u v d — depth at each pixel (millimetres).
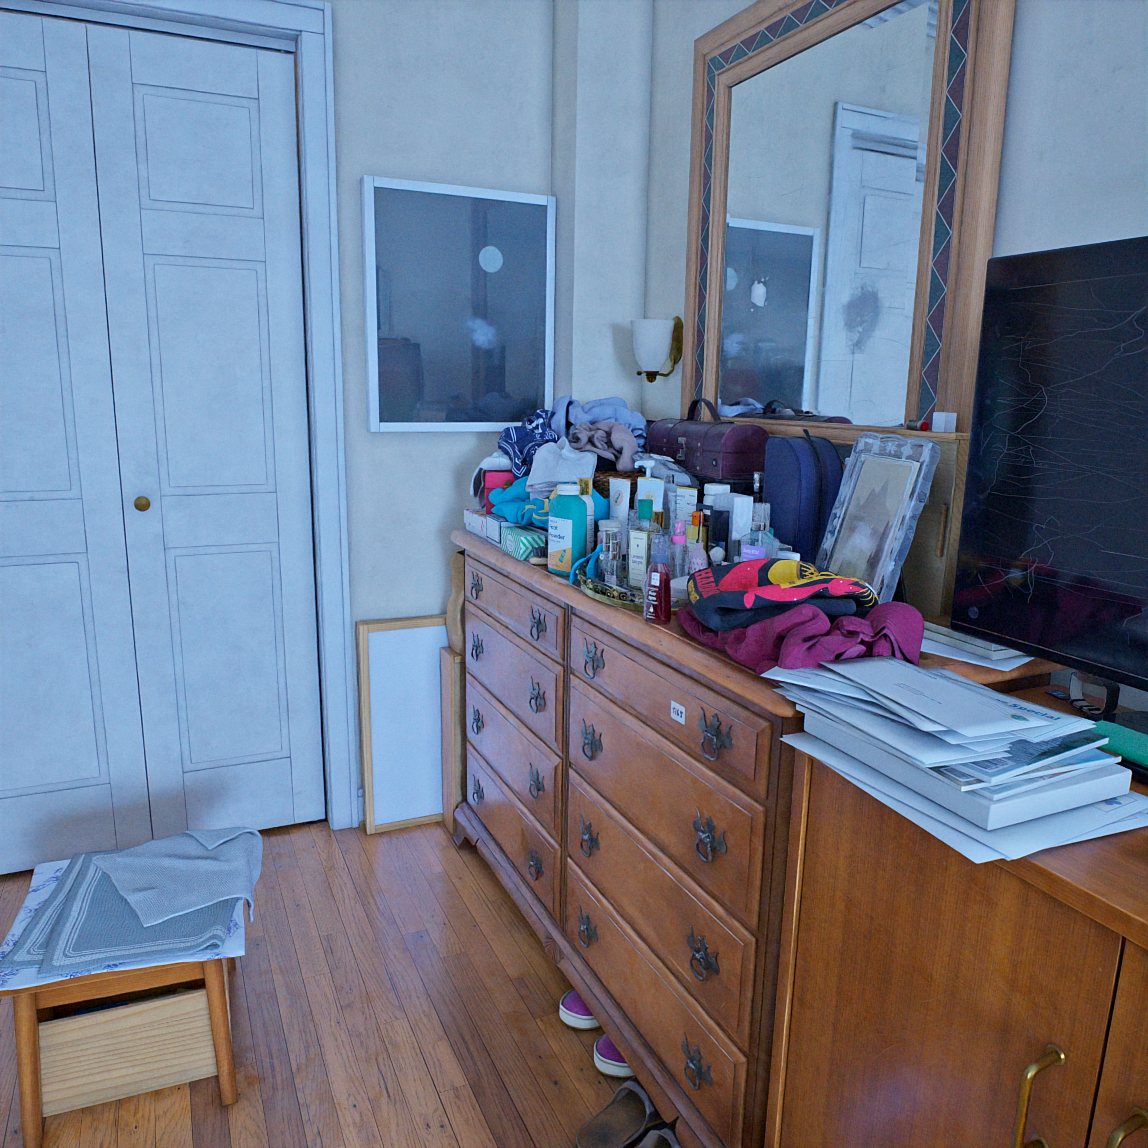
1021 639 1126
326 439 2247
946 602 1359
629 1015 1547
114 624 2170
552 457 1998
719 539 1576
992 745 840
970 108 1363
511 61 2270
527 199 2313
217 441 2191
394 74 2158
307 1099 1519
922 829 893
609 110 2242
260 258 2150
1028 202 1321
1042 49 1279
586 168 2246
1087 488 1029
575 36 2182
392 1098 1526
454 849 2371
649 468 1799
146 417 2112
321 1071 1583
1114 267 979
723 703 1211
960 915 855
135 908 1526
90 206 1980
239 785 2377
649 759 1408
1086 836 803
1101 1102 728
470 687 2249
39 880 1631
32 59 1880
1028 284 1079
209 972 1476
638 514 1528
